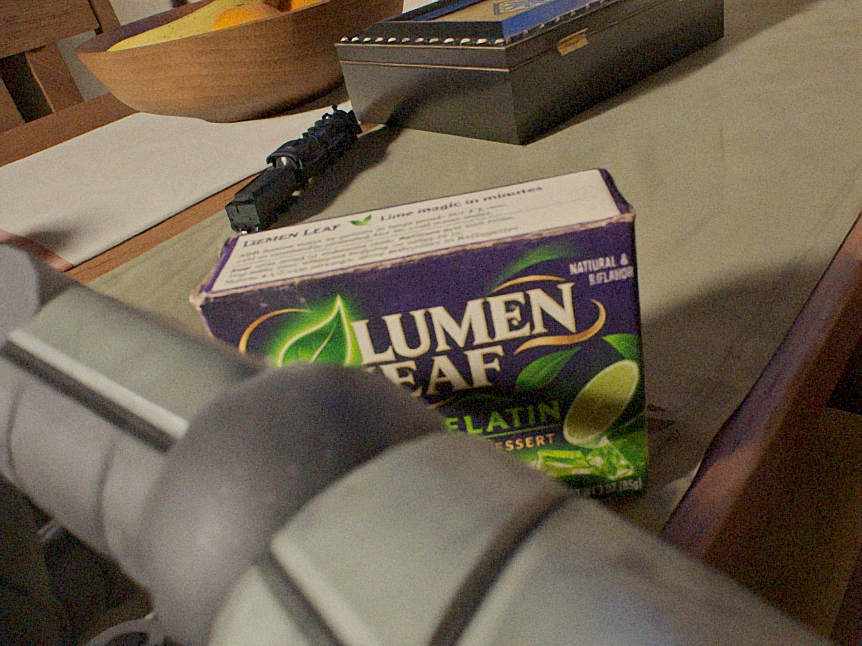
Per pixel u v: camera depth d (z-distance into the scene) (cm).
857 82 36.5
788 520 50.8
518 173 35.4
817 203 26.9
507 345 14.4
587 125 39.2
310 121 51.7
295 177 37.9
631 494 17.0
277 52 48.0
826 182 28.1
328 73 51.6
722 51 45.6
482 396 15.1
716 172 30.9
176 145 54.1
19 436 5.2
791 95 36.8
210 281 14.5
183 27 55.0
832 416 58.2
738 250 25.2
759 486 18.0
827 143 31.1
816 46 42.6
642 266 25.6
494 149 38.9
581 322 14.1
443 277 13.6
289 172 37.3
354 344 14.4
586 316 14.1
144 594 17.5
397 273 13.6
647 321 22.8
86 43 57.5
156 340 5.2
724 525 16.2
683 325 22.2
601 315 14.1
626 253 13.4
